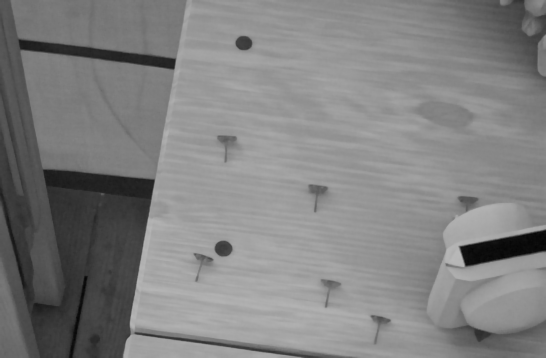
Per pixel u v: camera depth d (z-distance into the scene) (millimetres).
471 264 569
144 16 1296
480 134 664
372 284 632
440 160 658
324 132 664
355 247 640
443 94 672
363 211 647
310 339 622
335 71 677
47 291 1521
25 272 1288
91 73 1394
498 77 676
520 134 664
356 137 663
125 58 1360
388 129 665
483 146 661
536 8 655
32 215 1312
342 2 693
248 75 676
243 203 648
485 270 571
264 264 636
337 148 660
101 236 1595
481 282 575
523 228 592
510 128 665
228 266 636
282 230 643
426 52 682
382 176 654
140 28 1314
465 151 660
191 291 631
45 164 1571
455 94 672
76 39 1346
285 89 673
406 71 677
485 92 673
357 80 675
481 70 678
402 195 650
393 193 651
